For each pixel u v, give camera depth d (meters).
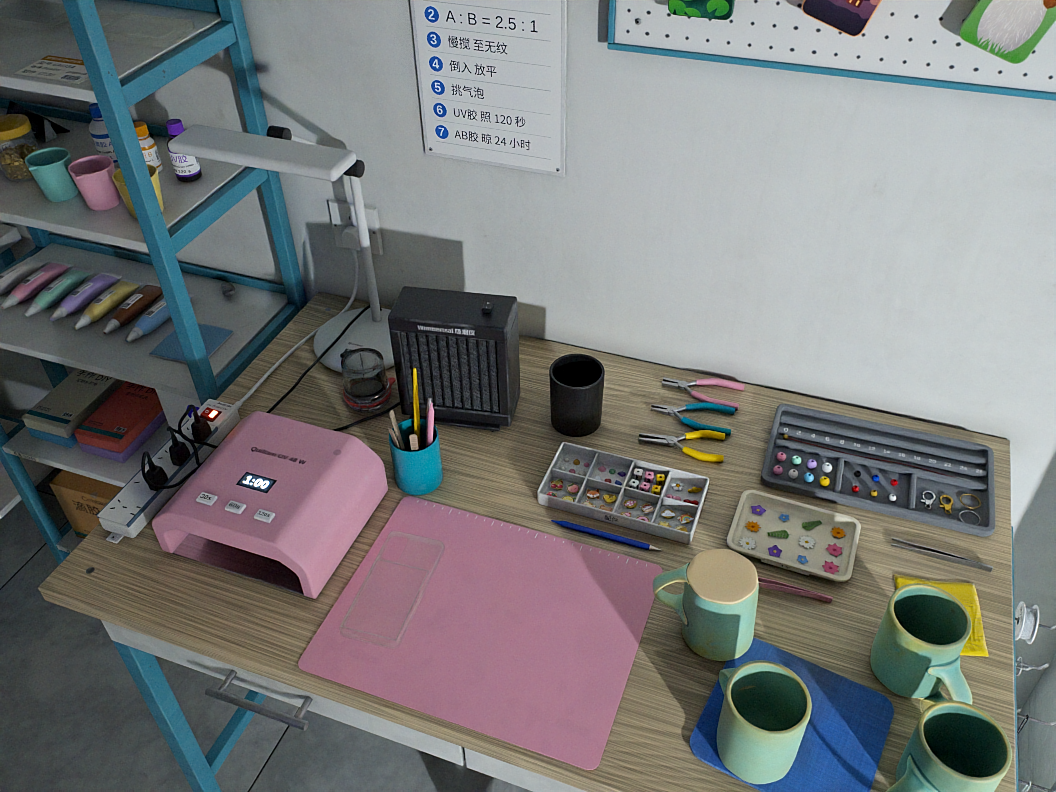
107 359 1.565
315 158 1.132
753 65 1.127
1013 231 1.164
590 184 1.337
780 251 1.296
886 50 1.067
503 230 1.444
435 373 1.346
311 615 1.143
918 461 1.306
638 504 1.265
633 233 1.363
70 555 1.223
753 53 1.122
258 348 1.592
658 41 1.154
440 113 1.346
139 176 1.235
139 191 1.245
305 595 1.157
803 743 1.002
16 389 2.273
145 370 1.541
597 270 1.428
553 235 1.416
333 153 1.141
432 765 1.791
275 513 1.144
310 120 1.445
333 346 1.517
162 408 1.875
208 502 1.155
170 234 1.331
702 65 1.172
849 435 1.350
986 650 1.087
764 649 1.090
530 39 1.226
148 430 1.848
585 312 1.488
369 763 1.796
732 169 1.245
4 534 2.253
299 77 1.402
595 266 1.425
